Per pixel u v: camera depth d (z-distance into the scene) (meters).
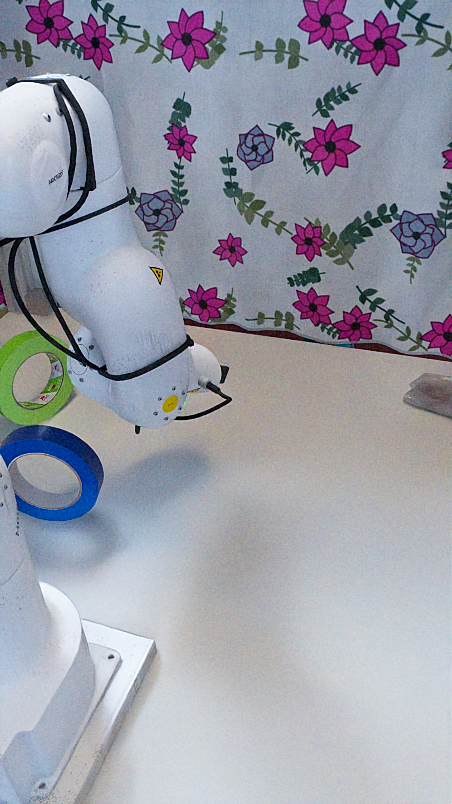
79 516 0.731
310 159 0.890
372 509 0.736
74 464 0.686
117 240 0.521
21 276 1.118
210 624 0.622
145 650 0.582
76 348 0.571
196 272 1.052
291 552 0.690
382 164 0.871
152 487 0.779
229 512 0.741
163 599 0.647
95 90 0.468
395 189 0.885
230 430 0.863
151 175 0.976
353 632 0.608
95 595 0.654
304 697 0.558
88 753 0.508
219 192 0.969
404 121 0.833
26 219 0.406
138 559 0.690
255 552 0.692
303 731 0.534
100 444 0.849
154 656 0.596
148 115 0.928
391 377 0.950
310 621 0.620
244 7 0.810
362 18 0.775
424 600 0.634
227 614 0.630
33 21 0.903
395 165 0.868
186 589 0.656
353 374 0.960
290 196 0.939
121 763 0.518
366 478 0.778
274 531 0.715
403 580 0.655
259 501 0.754
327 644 0.599
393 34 0.780
